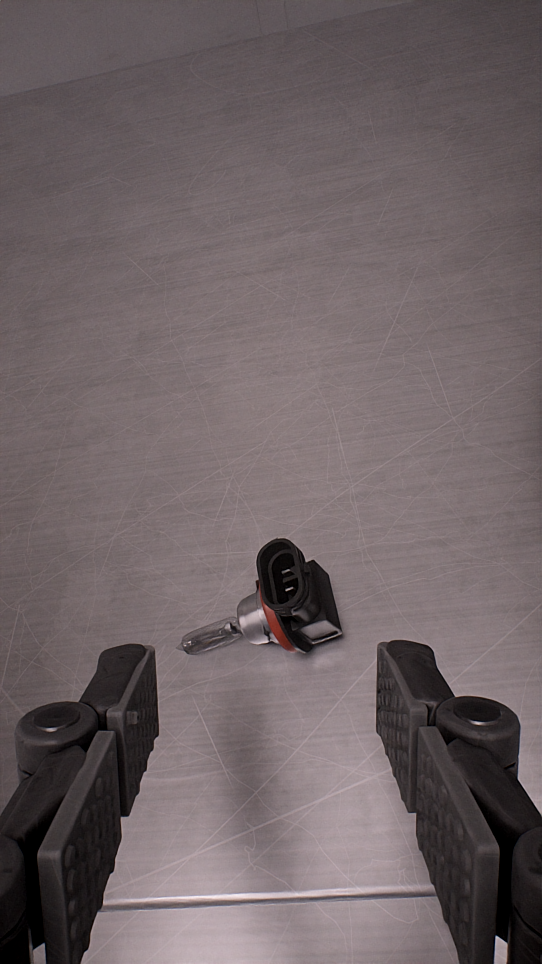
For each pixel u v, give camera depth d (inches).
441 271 13.42
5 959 3.62
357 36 20.72
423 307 12.90
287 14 24.28
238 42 22.65
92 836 4.47
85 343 14.29
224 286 14.52
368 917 7.46
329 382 12.21
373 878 7.53
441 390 11.58
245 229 15.65
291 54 20.88
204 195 16.91
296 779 8.31
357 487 10.72
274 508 10.80
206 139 18.65
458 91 17.51
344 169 16.35
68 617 10.35
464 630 9.01
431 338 12.37
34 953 7.88
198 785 8.50
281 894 7.62
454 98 17.34
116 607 10.28
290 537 10.42
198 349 13.46
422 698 5.51
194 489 11.35
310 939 7.44
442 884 4.52
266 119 18.66
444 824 4.44
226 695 9.12
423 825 4.99
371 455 11.05
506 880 4.18
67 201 18.11
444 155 15.86
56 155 19.91
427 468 10.68
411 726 5.42
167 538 10.86
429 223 14.42
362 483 10.75
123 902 7.89
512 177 14.82
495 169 15.12
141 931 7.80
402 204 15.02
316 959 7.32
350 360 12.44
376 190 15.55
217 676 9.31
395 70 18.89
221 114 19.38
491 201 14.45
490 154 15.51
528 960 3.63
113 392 13.20
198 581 10.27
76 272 15.98
